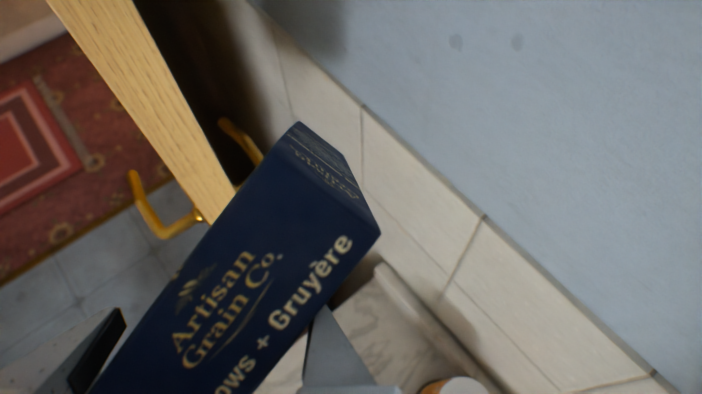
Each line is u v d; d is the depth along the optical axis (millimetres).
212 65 827
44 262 1637
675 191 204
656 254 235
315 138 295
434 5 260
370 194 532
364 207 161
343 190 162
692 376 268
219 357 143
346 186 181
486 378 570
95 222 1706
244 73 675
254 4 486
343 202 138
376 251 663
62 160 1852
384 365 628
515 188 301
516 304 390
